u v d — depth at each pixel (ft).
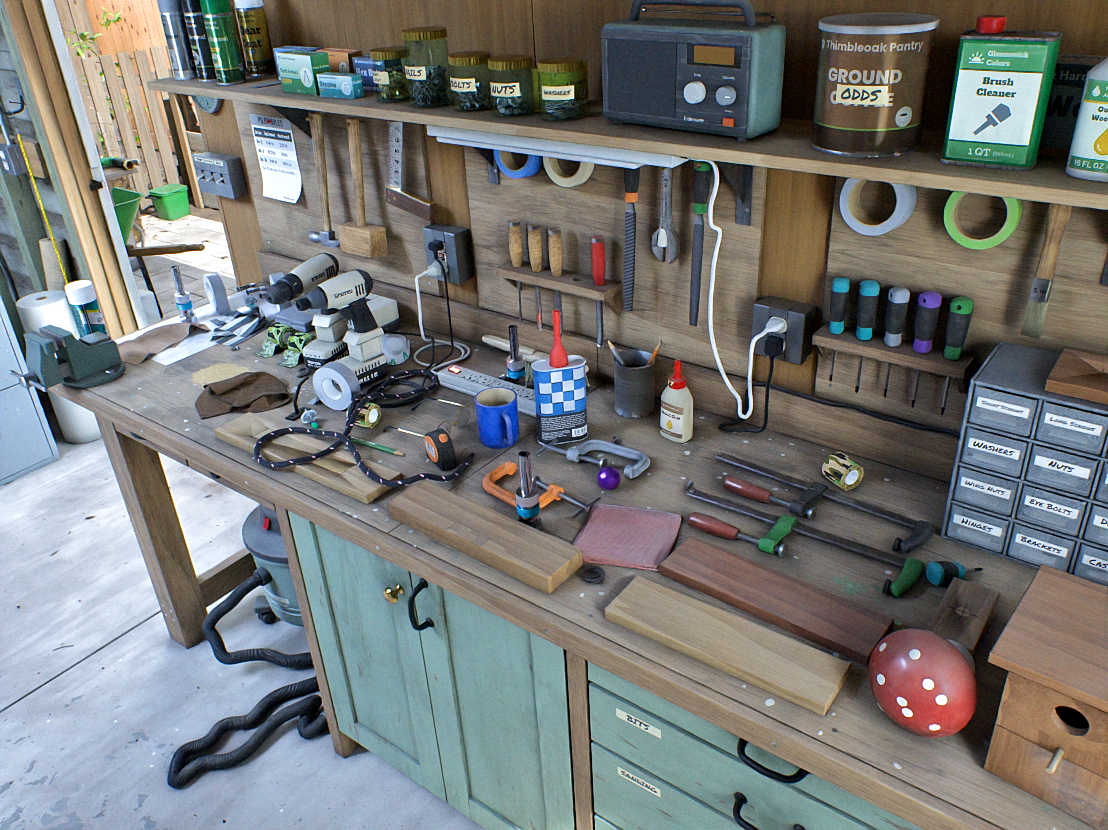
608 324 6.494
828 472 5.336
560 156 5.278
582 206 6.194
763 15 4.510
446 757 6.352
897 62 4.016
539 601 4.611
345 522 5.295
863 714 3.886
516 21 5.936
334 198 7.756
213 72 7.074
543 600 4.616
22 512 10.848
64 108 10.494
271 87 6.735
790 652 4.135
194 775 7.347
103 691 8.257
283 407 6.554
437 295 7.477
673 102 4.729
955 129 3.987
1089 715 3.206
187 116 20.910
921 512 5.103
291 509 5.627
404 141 6.964
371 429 6.216
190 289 17.080
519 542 4.871
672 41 4.585
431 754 6.474
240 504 10.771
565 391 5.759
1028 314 4.572
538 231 6.375
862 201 5.014
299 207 8.104
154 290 17.138
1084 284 4.514
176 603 8.437
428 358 7.145
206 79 7.089
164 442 6.356
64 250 11.994
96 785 7.360
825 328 5.374
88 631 8.967
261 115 7.880
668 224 5.691
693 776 4.738
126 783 7.363
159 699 8.139
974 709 3.605
